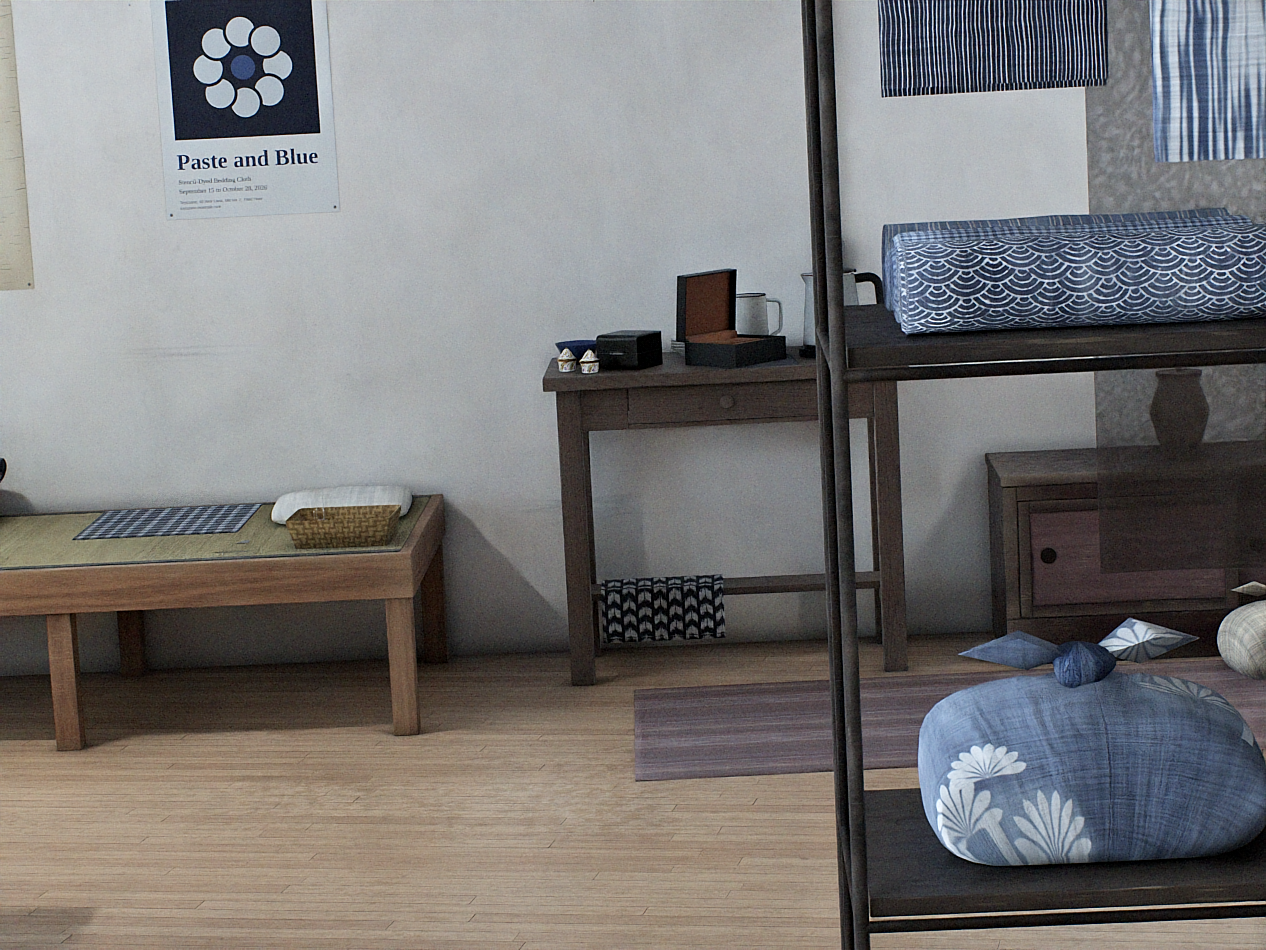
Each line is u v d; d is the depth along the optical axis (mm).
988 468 7996
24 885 6151
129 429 8099
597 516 8106
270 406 8080
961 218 7960
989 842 2770
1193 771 2755
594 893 5887
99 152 7985
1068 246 2683
